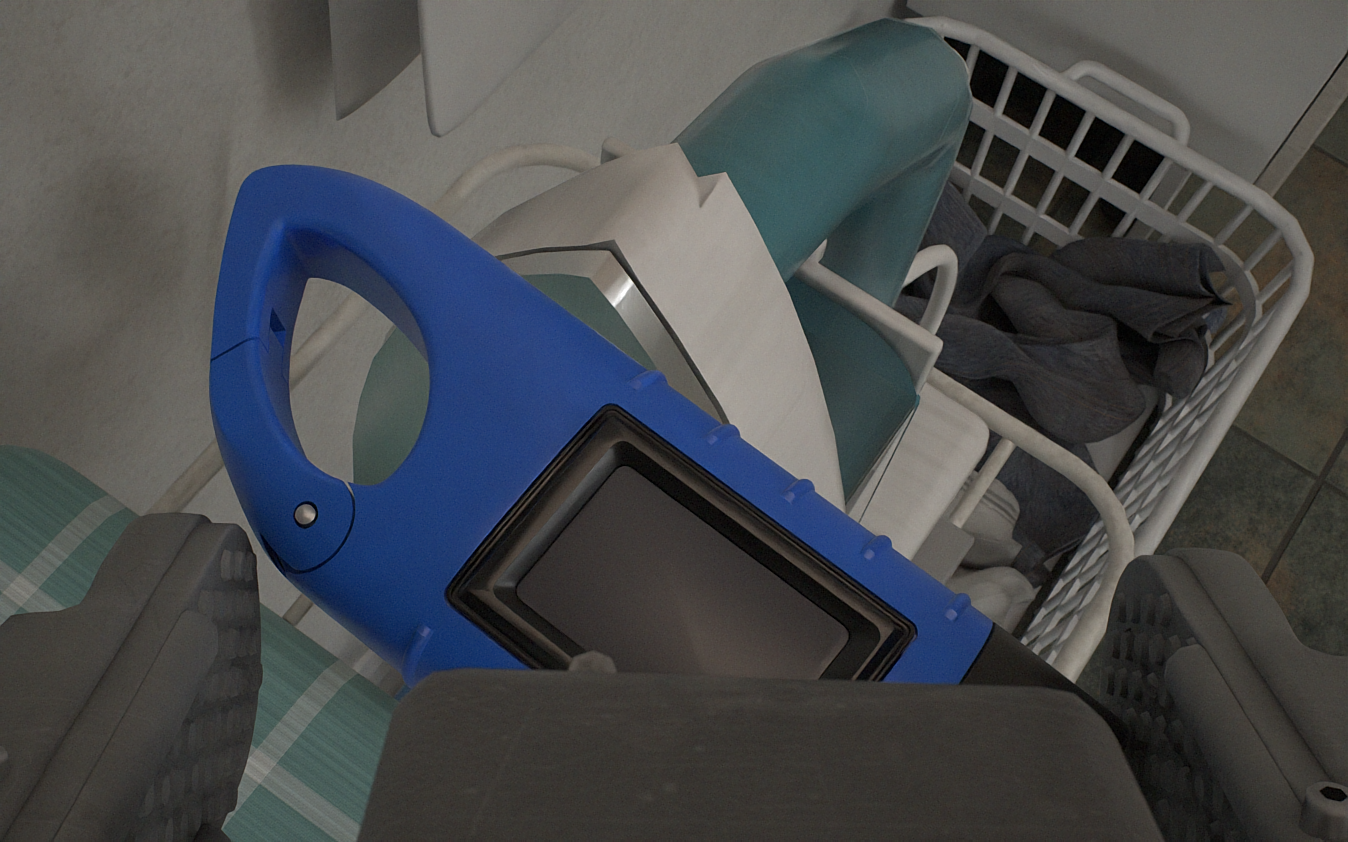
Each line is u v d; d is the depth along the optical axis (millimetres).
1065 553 1462
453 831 63
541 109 922
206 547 157
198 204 662
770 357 274
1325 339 1577
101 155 585
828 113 298
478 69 624
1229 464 1512
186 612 146
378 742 457
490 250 280
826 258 427
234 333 174
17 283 586
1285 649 144
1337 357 1570
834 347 357
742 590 159
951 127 355
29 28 513
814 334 358
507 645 158
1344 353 1572
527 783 66
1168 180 1489
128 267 644
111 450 718
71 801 119
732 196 263
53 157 562
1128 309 1435
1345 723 133
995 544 1378
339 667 470
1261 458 1517
